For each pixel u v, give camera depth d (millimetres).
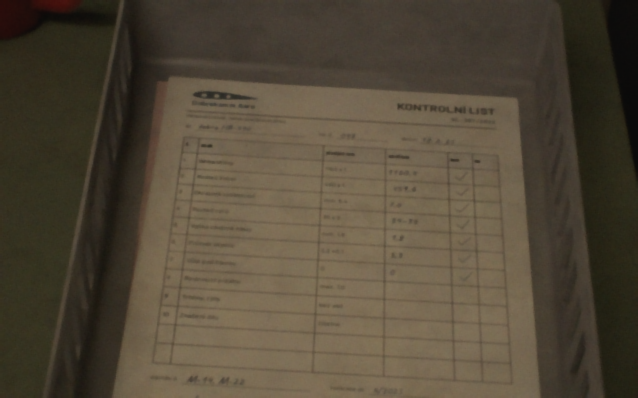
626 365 844
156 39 981
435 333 845
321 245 885
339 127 953
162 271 866
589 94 995
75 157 934
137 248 880
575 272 833
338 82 986
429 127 957
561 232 881
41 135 946
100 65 993
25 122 953
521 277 875
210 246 881
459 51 980
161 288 857
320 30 973
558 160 909
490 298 863
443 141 949
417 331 845
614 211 924
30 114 958
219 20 970
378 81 988
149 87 974
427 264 879
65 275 870
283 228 893
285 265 874
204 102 963
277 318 847
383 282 868
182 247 879
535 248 895
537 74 987
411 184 922
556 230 884
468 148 945
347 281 867
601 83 1003
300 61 989
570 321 824
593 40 1033
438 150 943
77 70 988
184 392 809
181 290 857
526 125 967
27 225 895
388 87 985
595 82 1004
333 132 950
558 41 931
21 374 821
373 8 961
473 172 931
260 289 861
